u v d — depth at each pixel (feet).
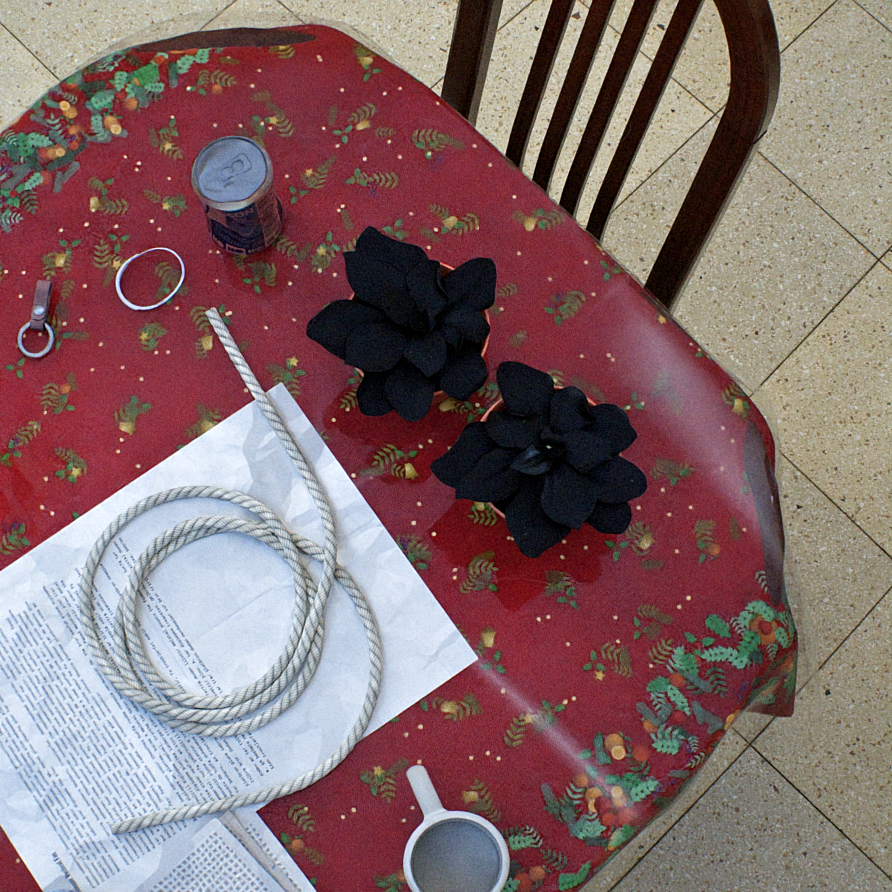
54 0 7.541
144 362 4.375
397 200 4.517
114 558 4.215
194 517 4.249
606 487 3.914
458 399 3.994
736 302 7.101
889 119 7.380
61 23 7.502
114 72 4.619
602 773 4.064
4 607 4.173
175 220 4.497
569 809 4.038
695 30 7.503
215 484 4.275
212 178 4.138
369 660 4.125
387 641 4.158
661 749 4.079
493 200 4.518
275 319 4.413
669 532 4.250
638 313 4.413
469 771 4.066
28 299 4.427
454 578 4.211
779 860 6.399
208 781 4.049
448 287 4.053
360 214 4.504
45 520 4.244
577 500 3.851
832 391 6.985
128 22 7.501
